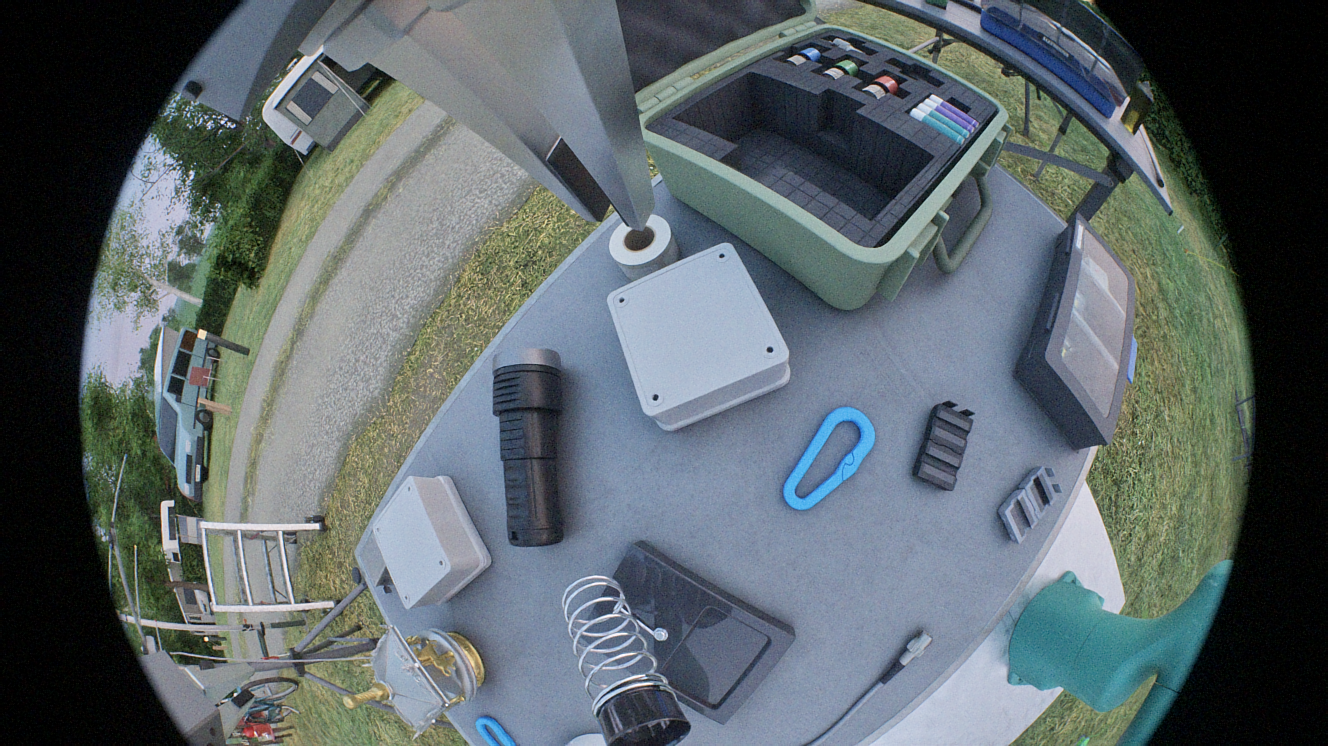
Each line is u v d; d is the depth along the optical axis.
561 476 0.284
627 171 0.071
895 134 0.182
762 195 0.191
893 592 0.201
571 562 0.267
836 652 0.202
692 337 0.225
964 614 0.179
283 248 2.993
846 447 0.233
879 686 0.180
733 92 0.240
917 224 0.162
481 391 0.324
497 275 1.165
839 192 0.255
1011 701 0.237
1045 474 0.169
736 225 0.259
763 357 0.211
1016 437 0.194
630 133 0.063
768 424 0.251
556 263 1.106
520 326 0.327
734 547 0.239
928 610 0.190
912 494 0.213
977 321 0.219
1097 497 0.504
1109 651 0.092
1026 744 0.346
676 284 0.236
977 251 0.227
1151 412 0.425
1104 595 0.212
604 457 0.277
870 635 0.198
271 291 2.601
